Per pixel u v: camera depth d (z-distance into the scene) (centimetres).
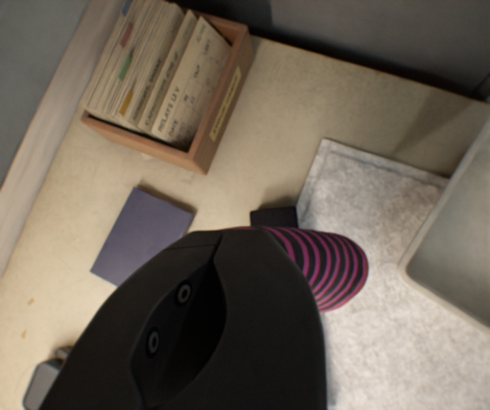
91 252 45.1
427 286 38.5
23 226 48.5
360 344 39.0
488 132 37.6
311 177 42.4
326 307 27.8
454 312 33.1
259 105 45.0
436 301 33.5
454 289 38.1
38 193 47.4
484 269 38.0
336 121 43.3
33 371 39.6
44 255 45.9
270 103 44.8
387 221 40.5
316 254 23.0
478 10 33.6
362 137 42.6
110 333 10.2
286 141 43.8
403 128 42.1
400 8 37.4
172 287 11.6
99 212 45.8
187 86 40.3
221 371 8.9
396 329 38.7
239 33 40.2
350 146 42.6
